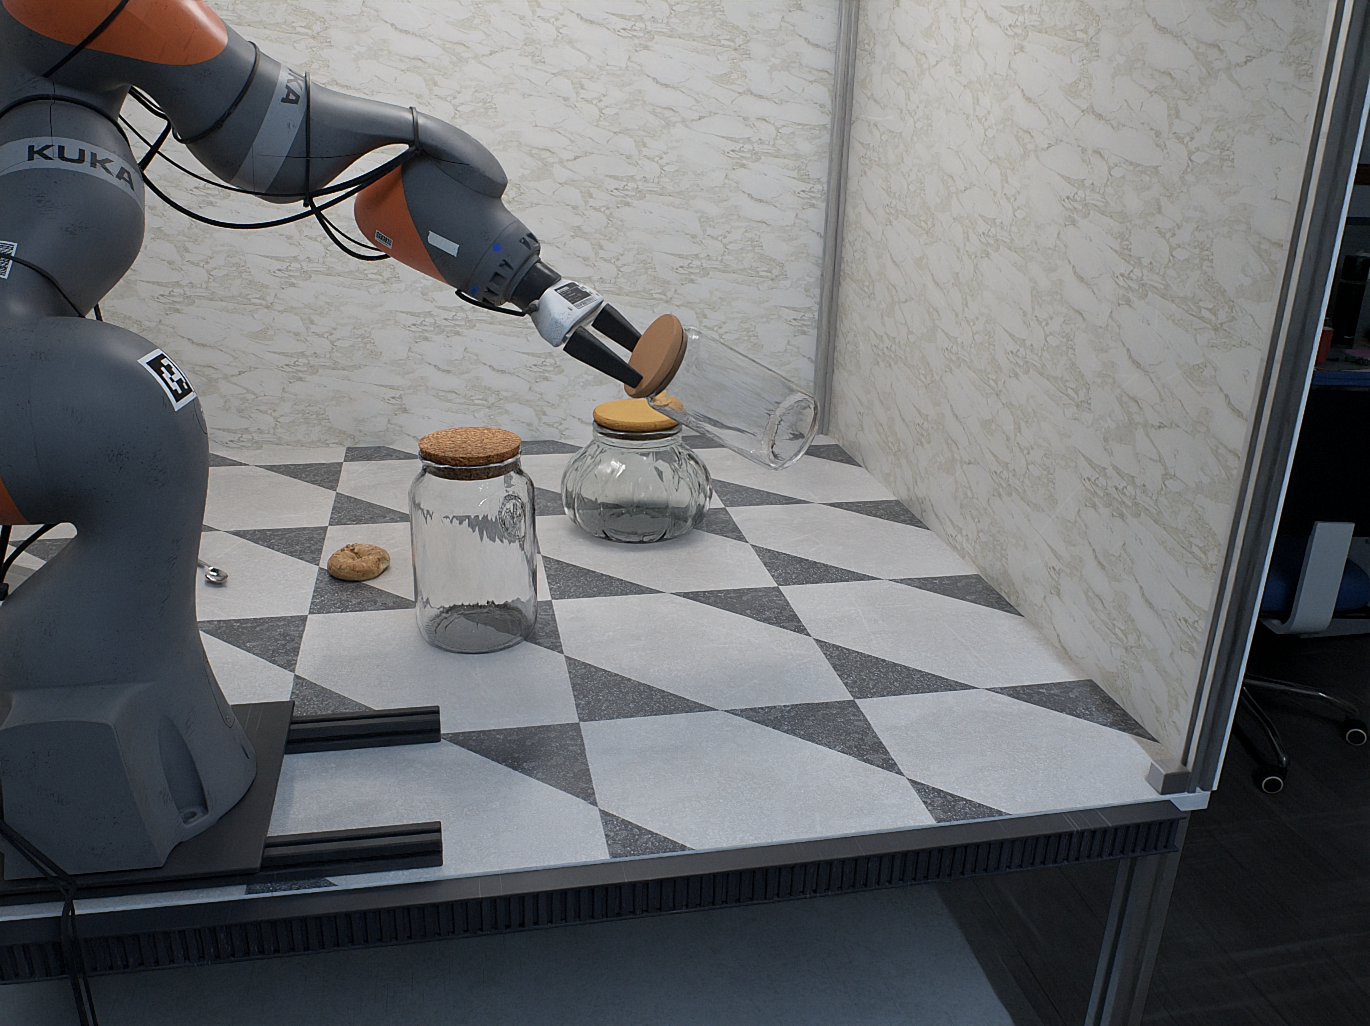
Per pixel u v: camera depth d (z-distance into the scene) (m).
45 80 1.043
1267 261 1.054
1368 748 2.633
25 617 0.933
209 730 1.025
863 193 2.068
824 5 2.054
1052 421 1.456
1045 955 1.976
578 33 1.988
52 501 0.890
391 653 1.405
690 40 2.030
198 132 1.108
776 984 1.584
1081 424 1.388
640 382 1.274
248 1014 1.500
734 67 2.062
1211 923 2.059
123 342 0.910
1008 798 1.152
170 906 0.970
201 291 2.015
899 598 1.598
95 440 0.876
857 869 1.072
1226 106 1.097
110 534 0.916
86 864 0.938
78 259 0.956
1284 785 2.483
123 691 0.943
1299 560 2.550
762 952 1.642
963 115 1.657
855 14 2.042
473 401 2.187
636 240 2.139
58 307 0.967
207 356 2.057
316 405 2.128
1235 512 1.074
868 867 1.075
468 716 1.272
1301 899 2.125
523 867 1.031
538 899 1.011
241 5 1.866
